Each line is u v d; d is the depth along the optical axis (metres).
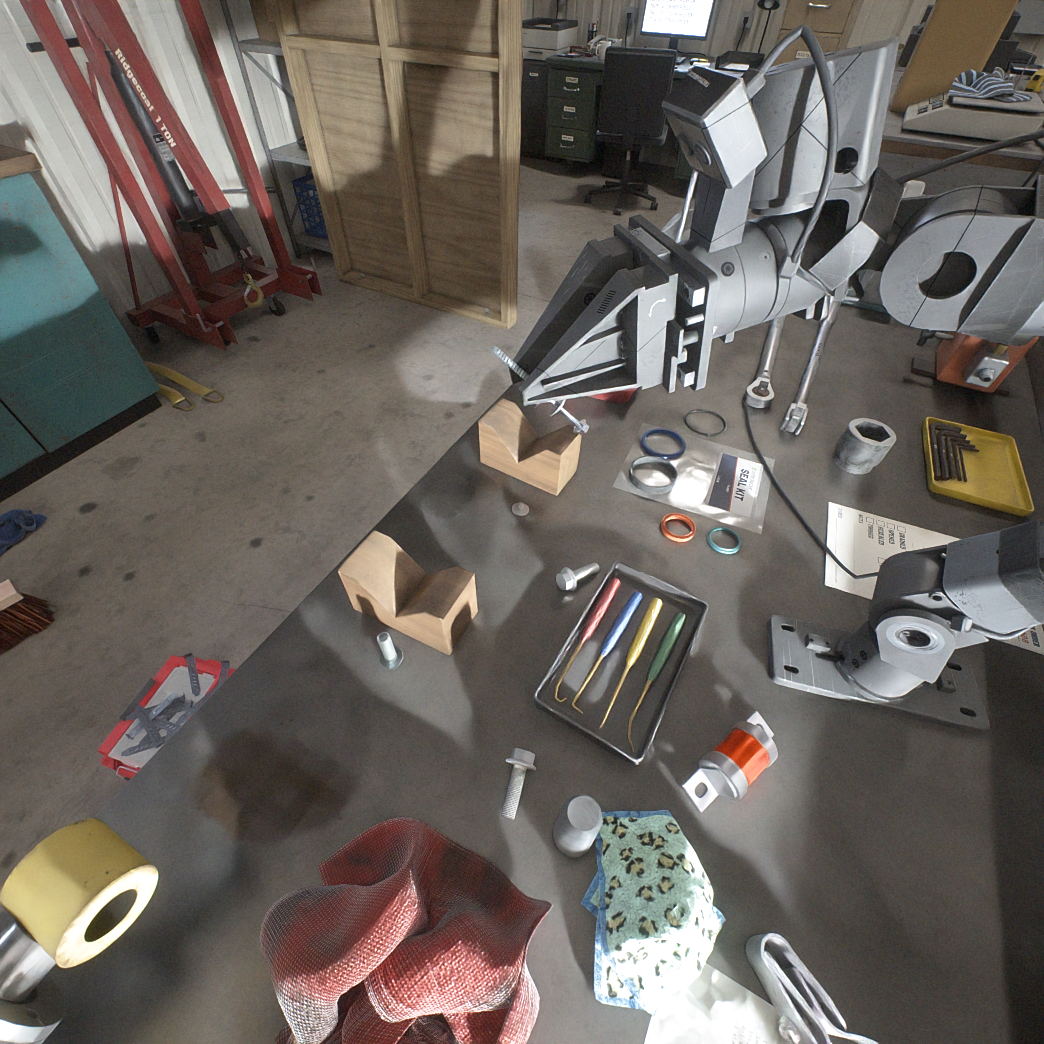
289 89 2.742
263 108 2.661
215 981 0.354
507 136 2.009
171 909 0.380
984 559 0.373
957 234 0.256
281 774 0.441
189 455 1.971
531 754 0.436
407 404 2.202
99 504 1.798
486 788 0.437
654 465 0.705
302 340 2.531
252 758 0.450
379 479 1.899
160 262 2.082
